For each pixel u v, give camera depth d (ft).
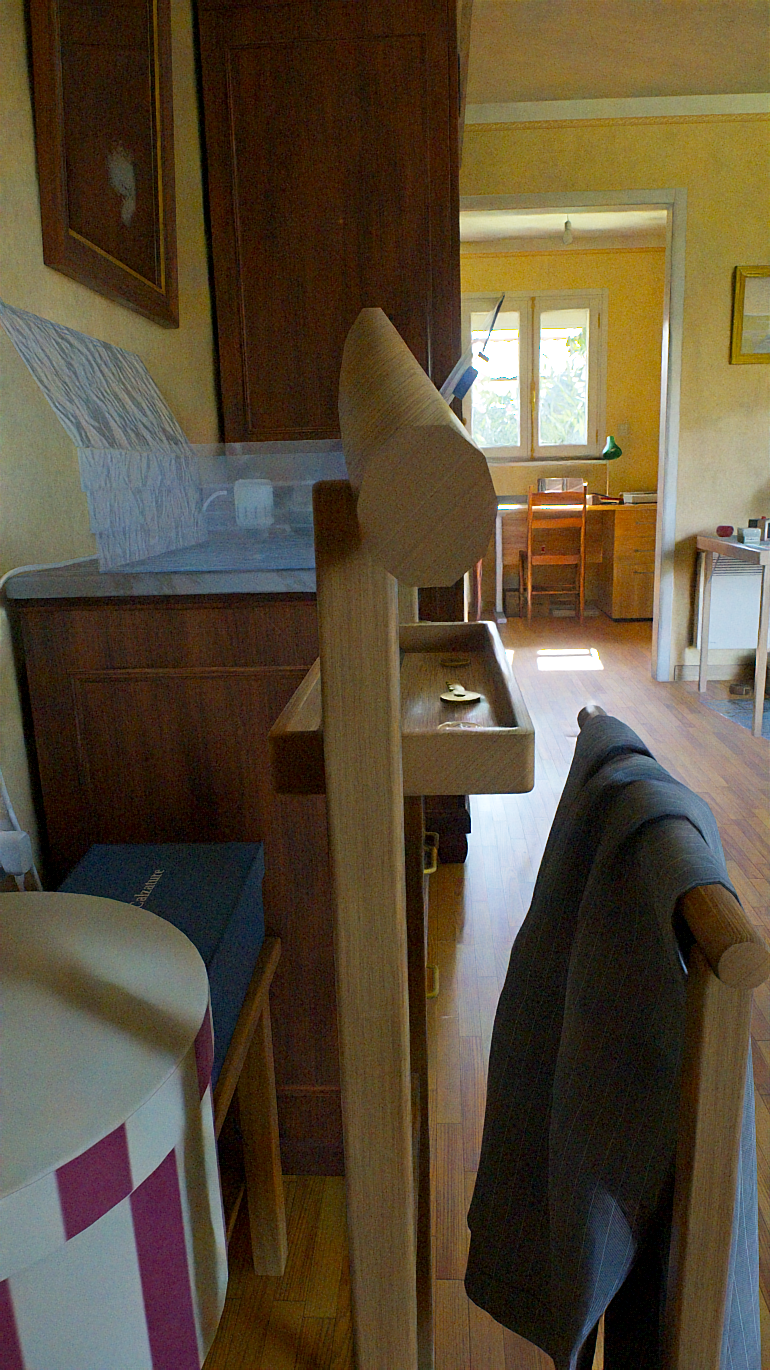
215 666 3.437
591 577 21.007
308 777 1.315
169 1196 1.622
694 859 1.421
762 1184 4.058
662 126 12.062
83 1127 1.442
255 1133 3.485
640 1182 1.637
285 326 6.623
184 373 5.995
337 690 1.197
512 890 7.058
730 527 12.347
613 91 11.782
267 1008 3.436
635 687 13.498
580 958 1.672
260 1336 3.397
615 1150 1.663
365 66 6.188
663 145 12.117
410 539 0.990
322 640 1.184
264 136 6.326
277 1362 3.291
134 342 5.004
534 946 1.923
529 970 1.945
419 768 1.303
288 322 6.616
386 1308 1.436
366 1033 1.317
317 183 6.383
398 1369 1.466
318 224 6.447
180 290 5.917
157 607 3.385
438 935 6.400
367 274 6.511
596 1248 1.664
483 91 11.703
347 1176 1.382
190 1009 1.763
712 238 12.361
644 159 12.171
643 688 13.422
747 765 9.831
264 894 3.652
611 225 18.389
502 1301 2.174
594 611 20.212
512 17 9.764
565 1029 1.714
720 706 12.286
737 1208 1.532
